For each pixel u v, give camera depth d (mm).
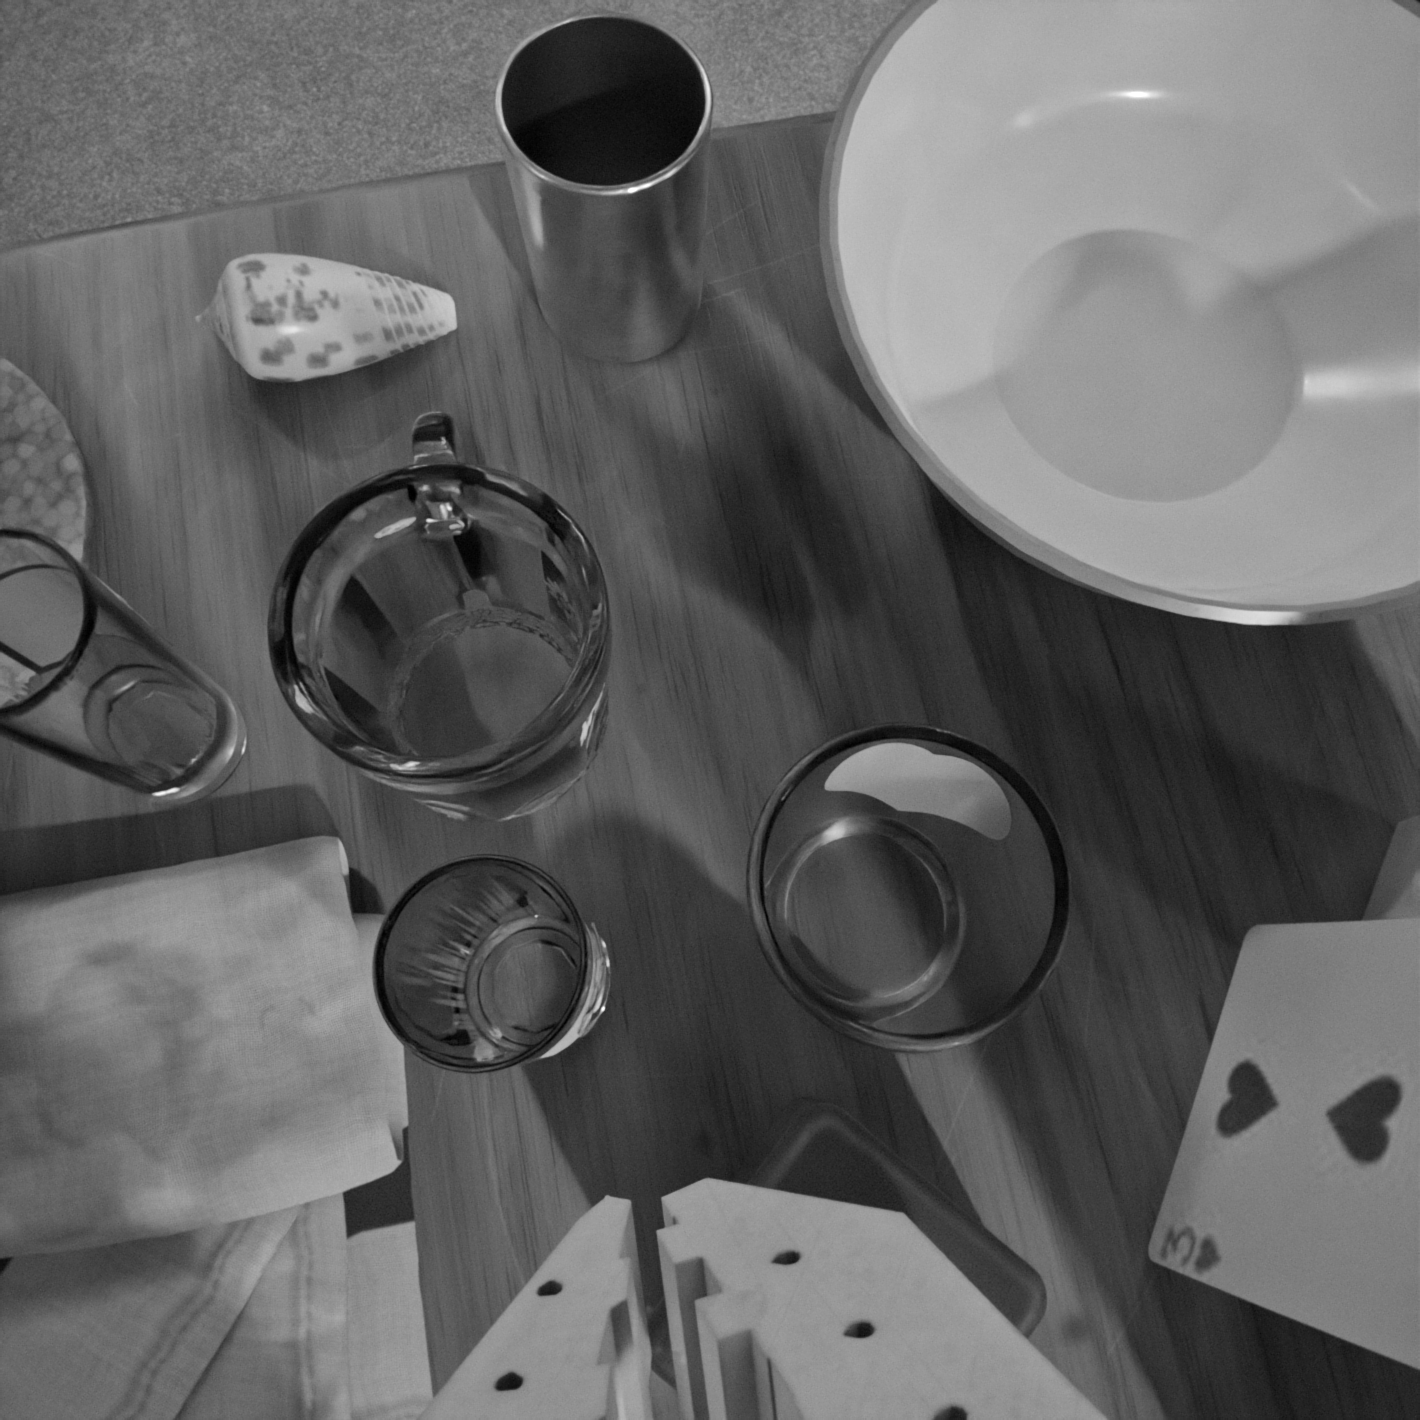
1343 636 263
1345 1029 207
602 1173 230
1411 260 262
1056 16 256
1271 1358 225
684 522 265
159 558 258
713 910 243
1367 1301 175
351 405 269
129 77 902
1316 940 224
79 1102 216
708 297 279
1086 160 274
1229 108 271
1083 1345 225
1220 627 262
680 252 243
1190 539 253
